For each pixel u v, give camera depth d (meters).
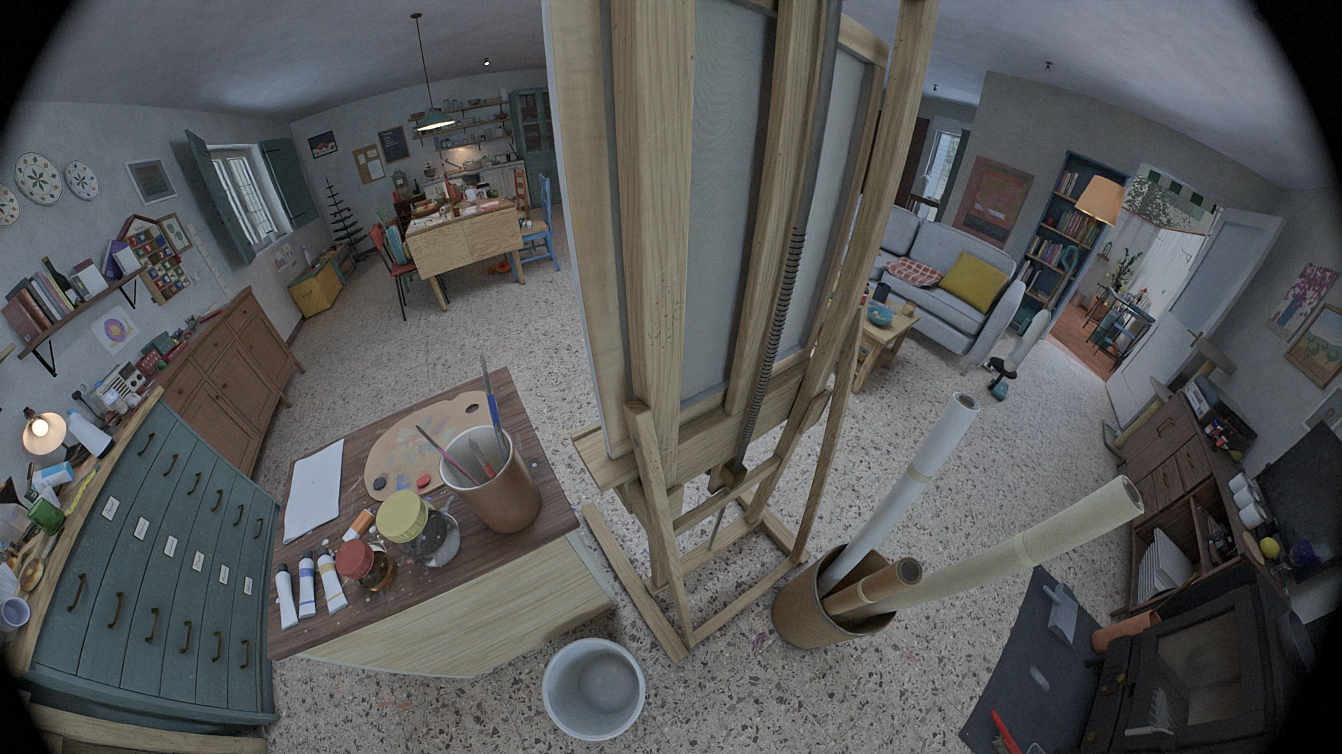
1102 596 0.702
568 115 0.198
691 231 0.351
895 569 0.382
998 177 2.147
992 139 2.015
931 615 0.881
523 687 0.781
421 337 2.221
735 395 0.539
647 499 0.447
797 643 0.837
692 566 1.012
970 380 1.859
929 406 1.677
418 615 0.375
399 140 3.597
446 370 1.918
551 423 1.604
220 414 0.971
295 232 2.621
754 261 0.385
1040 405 1.662
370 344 2.189
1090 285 3.145
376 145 3.425
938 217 3.679
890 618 0.616
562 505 0.450
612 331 0.357
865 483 1.331
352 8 0.900
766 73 0.261
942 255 2.017
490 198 2.611
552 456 1.459
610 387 0.409
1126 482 0.202
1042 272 2.158
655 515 0.447
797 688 0.780
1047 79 1.210
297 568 0.322
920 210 5.454
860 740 0.628
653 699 0.780
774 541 1.166
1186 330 0.867
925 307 1.926
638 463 0.407
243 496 0.846
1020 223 2.175
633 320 0.297
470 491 0.322
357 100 2.842
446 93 3.554
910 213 2.144
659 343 0.302
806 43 0.210
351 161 3.334
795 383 0.658
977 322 1.651
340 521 0.394
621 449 0.504
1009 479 1.262
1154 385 1.001
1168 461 0.687
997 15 0.832
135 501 0.329
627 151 0.193
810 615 0.702
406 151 3.768
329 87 1.962
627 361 0.422
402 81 2.806
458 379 1.852
